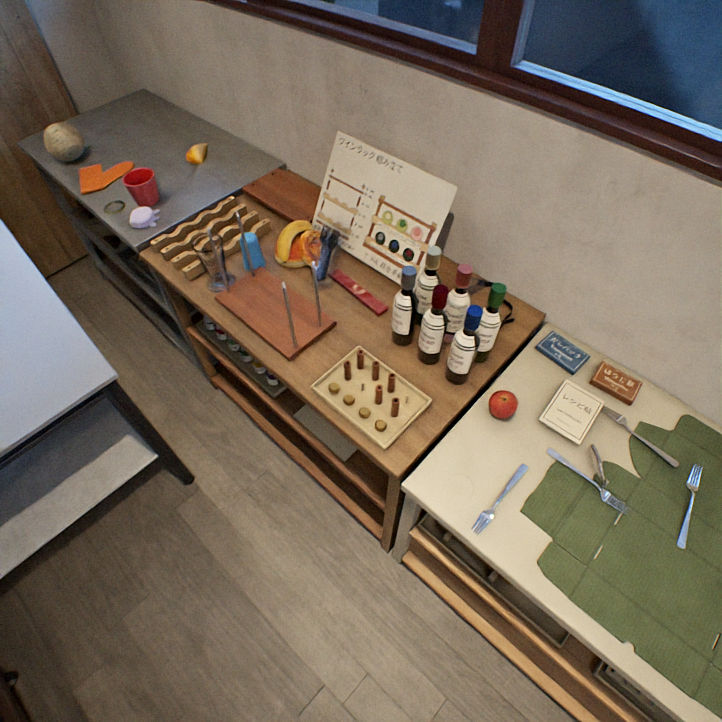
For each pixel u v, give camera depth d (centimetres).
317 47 122.5
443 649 144.8
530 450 102.2
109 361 215.3
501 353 116.0
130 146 176.5
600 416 107.1
